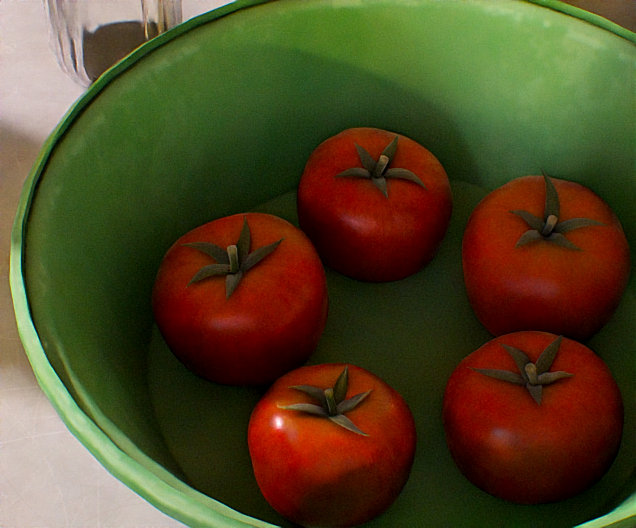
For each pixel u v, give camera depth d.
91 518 0.638
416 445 0.620
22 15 0.833
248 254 0.656
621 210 0.710
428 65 0.731
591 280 0.656
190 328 0.644
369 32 0.725
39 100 0.792
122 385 0.641
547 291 0.653
